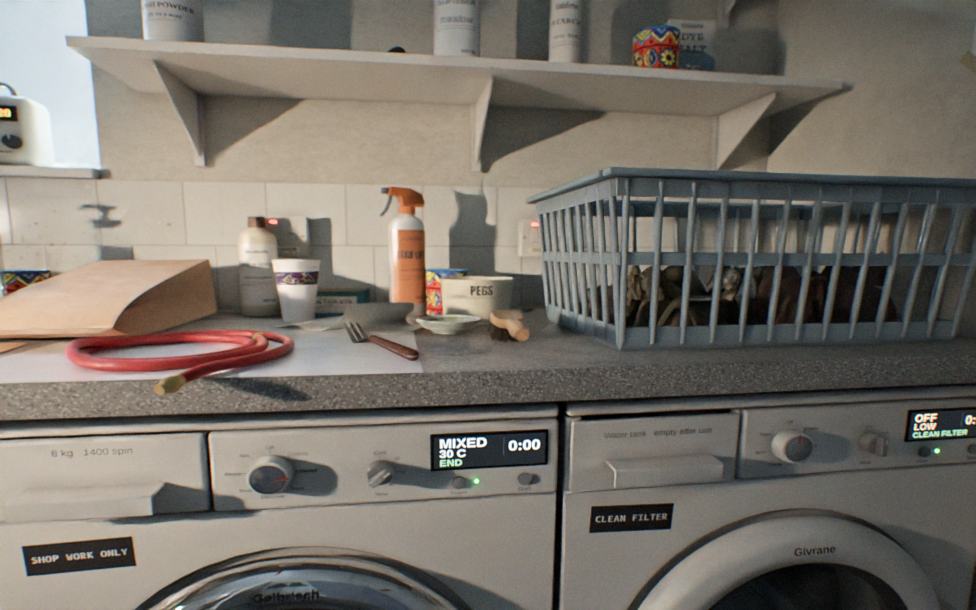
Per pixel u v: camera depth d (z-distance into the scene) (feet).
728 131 3.815
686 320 2.255
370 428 2.009
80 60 3.776
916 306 2.919
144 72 3.007
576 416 2.153
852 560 2.254
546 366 1.955
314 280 3.102
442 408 2.053
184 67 2.925
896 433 2.354
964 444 2.417
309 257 3.670
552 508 2.173
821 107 3.548
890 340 2.443
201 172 3.517
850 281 2.663
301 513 2.024
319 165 3.619
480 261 3.845
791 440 2.199
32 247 3.410
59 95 3.788
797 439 2.202
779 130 3.945
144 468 1.903
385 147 3.664
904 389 2.343
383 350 2.236
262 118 3.524
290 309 3.070
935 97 2.795
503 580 2.188
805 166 3.701
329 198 3.634
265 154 3.559
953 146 2.709
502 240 3.846
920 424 2.357
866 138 3.212
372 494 2.040
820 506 2.366
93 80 3.350
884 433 2.344
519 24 3.675
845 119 3.359
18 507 1.754
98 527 1.922
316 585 1.922
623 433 2.152
